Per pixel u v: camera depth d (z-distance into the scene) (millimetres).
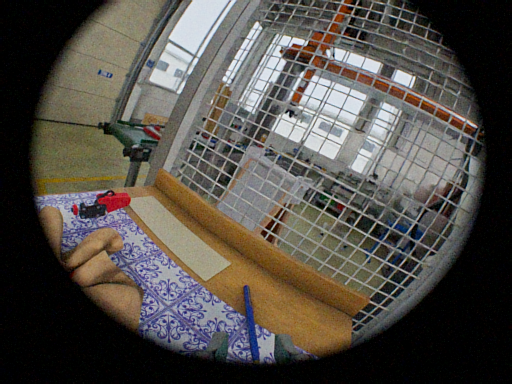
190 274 250
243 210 1356
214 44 550
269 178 1316
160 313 165
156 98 4226
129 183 1345
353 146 4885
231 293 246
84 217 233
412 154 4256
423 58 4046
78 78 2425
